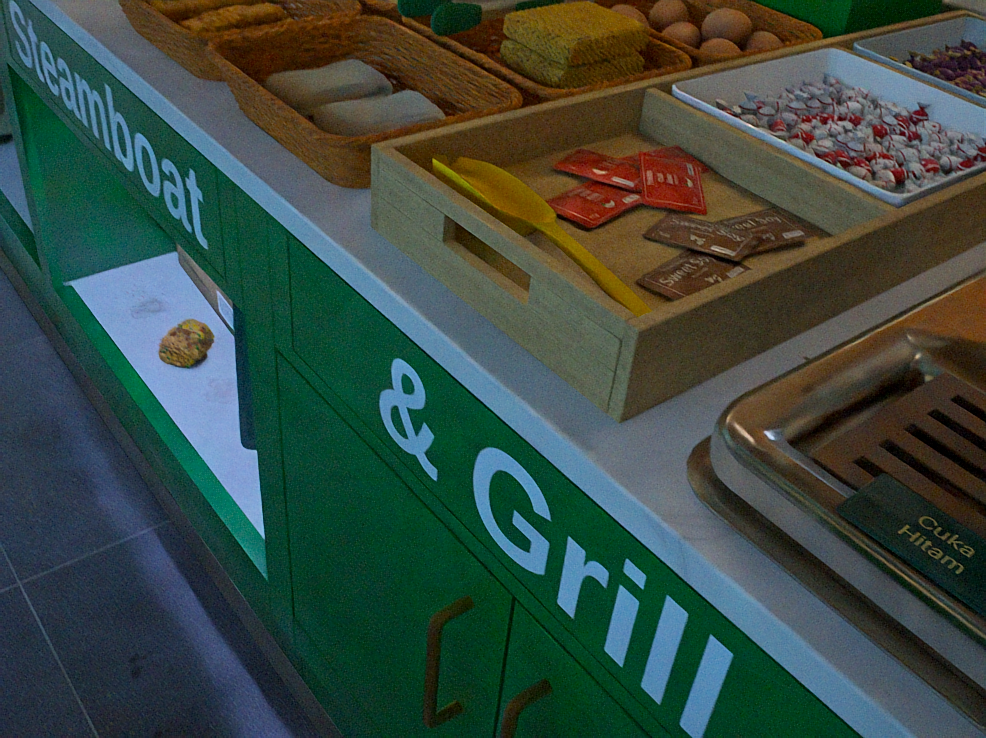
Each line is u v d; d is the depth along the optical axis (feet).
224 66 2.749
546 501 2.077
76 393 5.962
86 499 5.283
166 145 3.207
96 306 5.294
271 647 4.456
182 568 4.970
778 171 2.512
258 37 2.960
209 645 4.619
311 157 2.619
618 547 1.925
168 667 4.502
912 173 2.664
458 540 2.467
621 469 1.829
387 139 2.468
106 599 4.773
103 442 5.644
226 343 5.130
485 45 3.461
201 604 4.803
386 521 2.776
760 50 3.233
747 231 2.381
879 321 2.311
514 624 2.372
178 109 2.925
